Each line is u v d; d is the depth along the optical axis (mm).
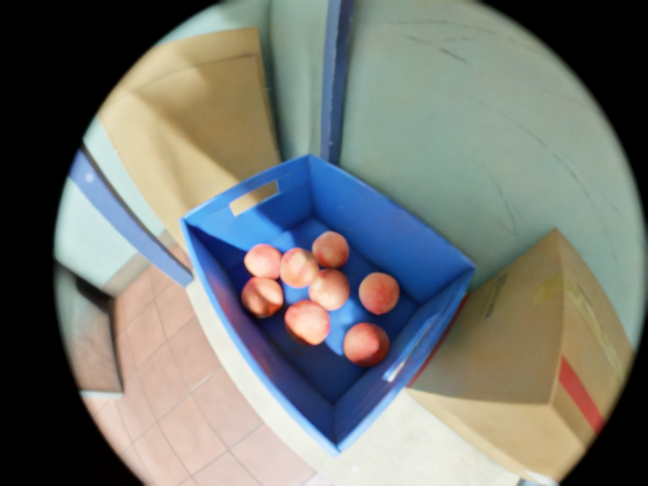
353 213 366
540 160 169
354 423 138
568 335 82
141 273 480
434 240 262
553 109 104
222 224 296
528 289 172
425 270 315
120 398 230
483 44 104
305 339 277
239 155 462
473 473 200
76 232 172
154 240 234
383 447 246
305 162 349
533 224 237
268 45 301
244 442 304
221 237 312
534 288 160
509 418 95
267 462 286
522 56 81
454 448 240
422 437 258
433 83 208
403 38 165
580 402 52
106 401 192
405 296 405
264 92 387
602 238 130
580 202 144
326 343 334
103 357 233
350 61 257
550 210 197
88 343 192
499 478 179
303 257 338
